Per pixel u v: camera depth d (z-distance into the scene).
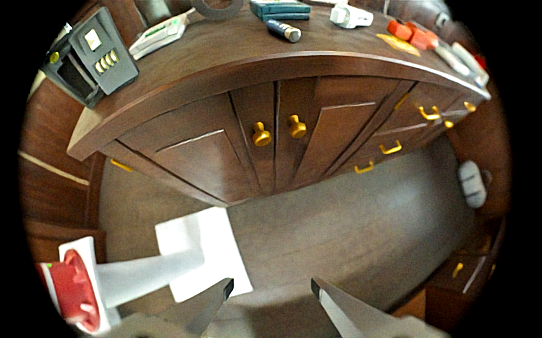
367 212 0.801
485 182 0.508
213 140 0.236
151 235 0.808
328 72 0.134
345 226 0.785
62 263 0.101
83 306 0.085
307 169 0.521
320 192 0.863
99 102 0.118
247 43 0.119
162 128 0.171
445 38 0.275
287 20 0.148
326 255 0.738
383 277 0.645
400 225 0.747
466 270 0.297
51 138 0.421
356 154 0.502
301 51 0.109
